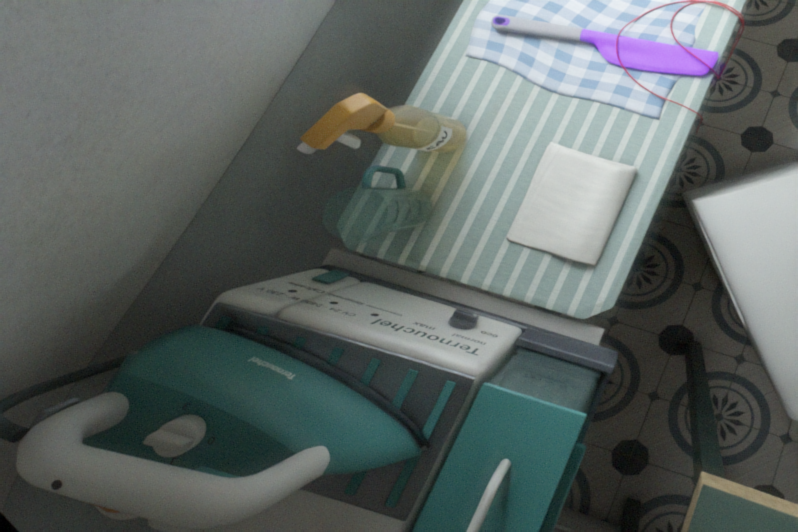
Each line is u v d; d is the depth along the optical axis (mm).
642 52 677
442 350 491
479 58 686
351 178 836
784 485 1361
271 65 569
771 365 641
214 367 429
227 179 610
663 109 671
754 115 1584
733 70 1616
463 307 621
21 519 554
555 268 627
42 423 369
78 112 342
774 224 660
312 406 428
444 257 630
